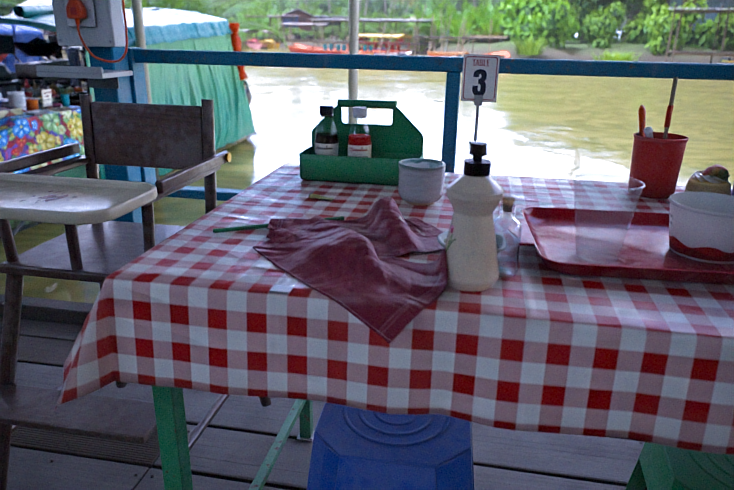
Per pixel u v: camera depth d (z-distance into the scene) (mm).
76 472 1466
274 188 1170
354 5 5171
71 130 4733
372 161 1192
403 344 685
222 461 1510
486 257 703
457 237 703
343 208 1045
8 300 1240
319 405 1744
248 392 737
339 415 958
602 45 39305
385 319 667
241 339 721
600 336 642
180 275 750
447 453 876
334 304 691
